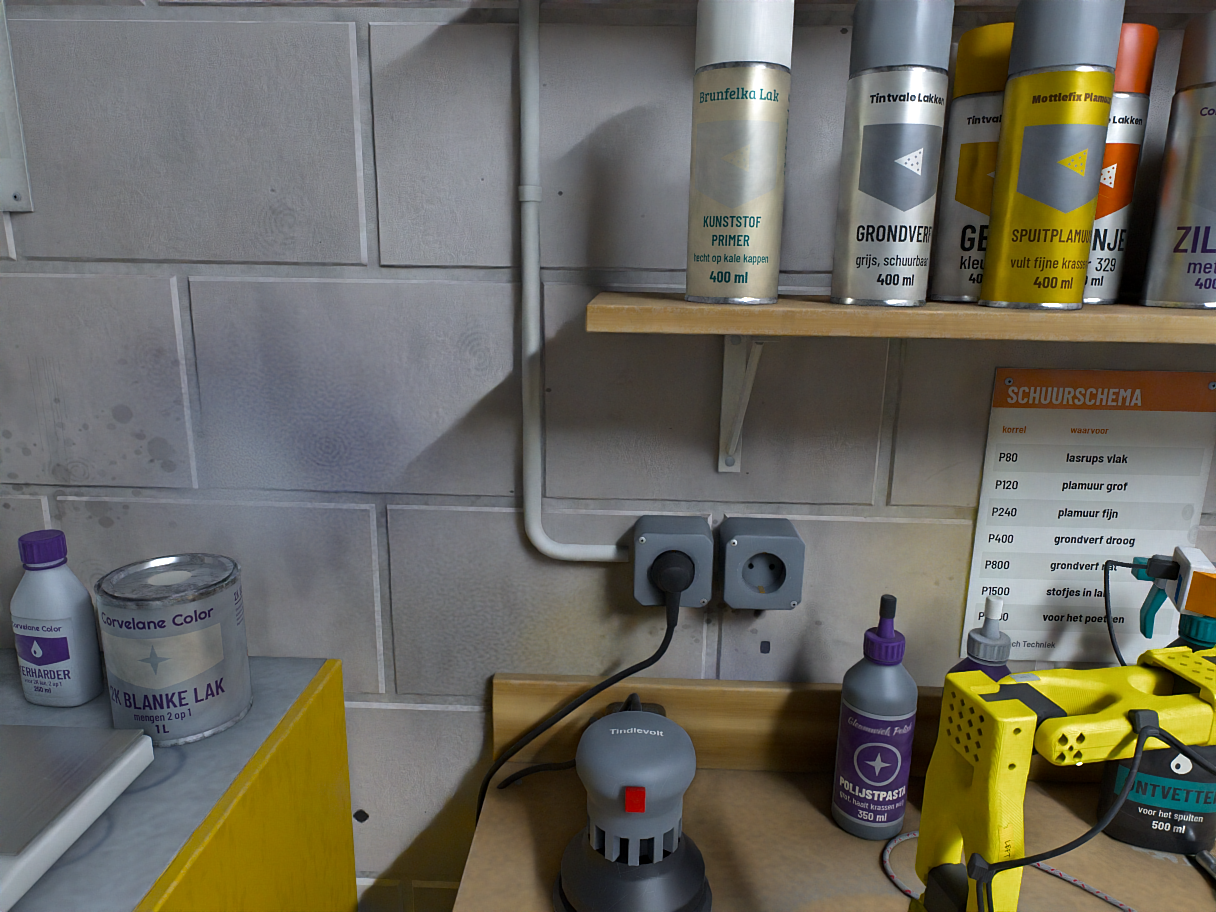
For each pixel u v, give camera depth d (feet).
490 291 2.416
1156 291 2.002
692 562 2.464
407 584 2.640
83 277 2.449
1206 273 1.921
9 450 2.582
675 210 2.341
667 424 2.487
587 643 2.665
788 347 2.421
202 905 1.839
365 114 2.329
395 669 2.720
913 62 1.739
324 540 2.614
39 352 2.506
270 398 2.514
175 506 2.604
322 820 2.549
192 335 2.494
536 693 2.638
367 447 2.539
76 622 2.338
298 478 2.571
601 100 2.280
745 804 2.517
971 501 2.510
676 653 2.661
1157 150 2.261
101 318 2.475
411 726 2.758
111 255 2.430
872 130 1.792
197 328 2.471
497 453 2.529
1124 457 2.448
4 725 2.092
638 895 1.966
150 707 2.166
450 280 2.428
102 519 2.623
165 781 2.056
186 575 2.286
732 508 2.560
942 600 2.588
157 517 2.615
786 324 1.751
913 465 2.491
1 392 2.539
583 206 2.348
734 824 2.428
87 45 2.296
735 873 2.235
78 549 2.651
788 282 2.395
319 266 2.432
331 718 2.605
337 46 2.275
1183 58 1.923
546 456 2.523
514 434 2.513
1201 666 1.552
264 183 2.367
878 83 1.767
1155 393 2.401
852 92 1.825
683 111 2.279
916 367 2.422
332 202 2.373
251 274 2.445
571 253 2.379
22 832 1.713
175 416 2.537
